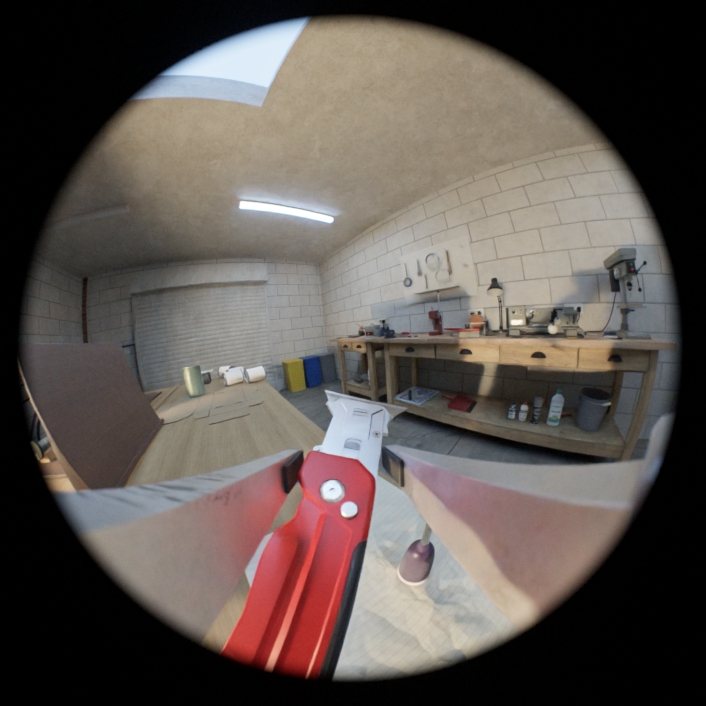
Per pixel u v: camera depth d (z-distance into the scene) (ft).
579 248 2.094
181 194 3.051
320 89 1.389
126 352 5.299
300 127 2.319
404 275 6.973
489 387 4.985
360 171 4.146
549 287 3.095
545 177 2.051
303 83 1.193
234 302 9.019
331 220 6.729
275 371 10.482
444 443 4.356
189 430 1.328
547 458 2.413
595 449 1.365
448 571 0.285
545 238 2.806
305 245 9.240
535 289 3.438
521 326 3.009
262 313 10.028
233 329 9.036
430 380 6.873
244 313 9.409
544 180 2.124
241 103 1.276
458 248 4.993
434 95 1.370
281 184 4.260
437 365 6.546
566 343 1.951
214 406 1.958
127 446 0.675
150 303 6.059
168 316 6.751
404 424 5.780
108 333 4.526
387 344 5.922
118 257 3.805
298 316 11.586
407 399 5.848
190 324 7.542
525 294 3.709
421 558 0.262
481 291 4.795
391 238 7.159
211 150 2.151
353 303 9.965
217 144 2.062
